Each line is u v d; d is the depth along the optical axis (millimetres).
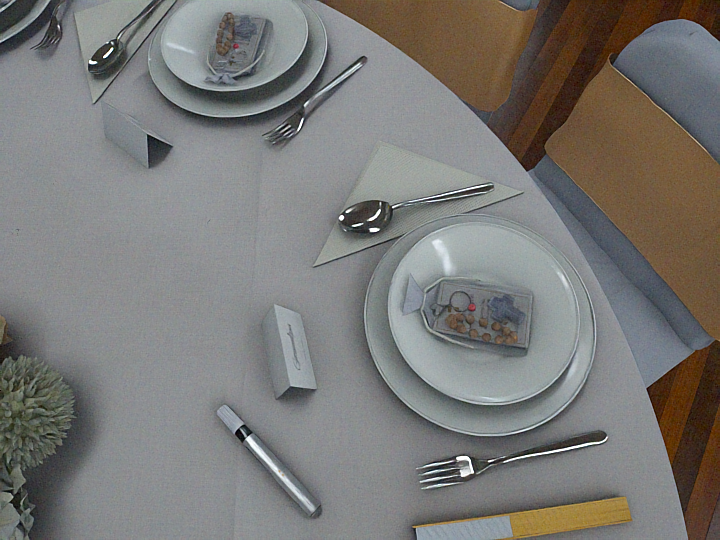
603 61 1701
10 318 571
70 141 669
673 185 746
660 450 514
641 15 1790
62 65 722
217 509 494
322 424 526
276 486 502
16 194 637
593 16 1786
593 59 1704
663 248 808
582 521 478
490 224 571
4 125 680
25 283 588
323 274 592
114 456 513
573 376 528
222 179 644
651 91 722
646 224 816
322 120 680
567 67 1690
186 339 562
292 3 713
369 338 542
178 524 488
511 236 569
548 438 520
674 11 1800
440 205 625
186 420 527
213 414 530
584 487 501
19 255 603
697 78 660
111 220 621
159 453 514
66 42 740
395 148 659
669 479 503
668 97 703
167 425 525
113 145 665
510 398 497
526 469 508
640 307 876
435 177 641
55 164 654
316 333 564
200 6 720
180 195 635
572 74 1677
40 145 666
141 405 533
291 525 488
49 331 565
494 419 513
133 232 614
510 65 914
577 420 526
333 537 484
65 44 739
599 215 899
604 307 575
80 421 527
